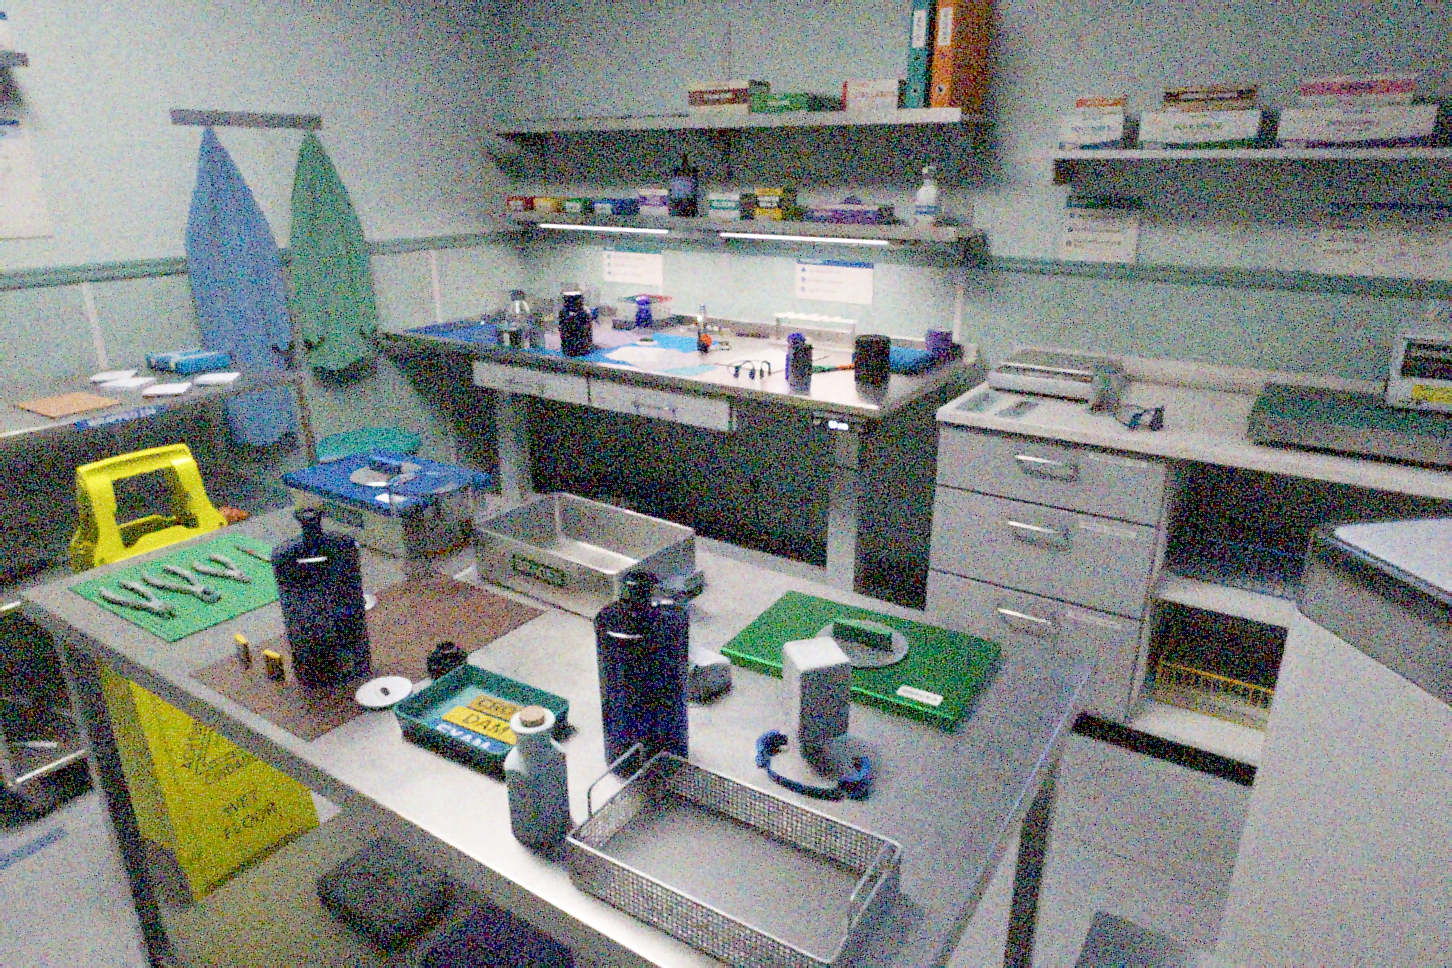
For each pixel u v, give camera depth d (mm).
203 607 1315
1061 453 2252
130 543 1831
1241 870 1459
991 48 2678
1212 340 2569
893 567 3351
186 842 1813
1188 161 2481
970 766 973
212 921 1638
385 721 1051
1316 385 2446
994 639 1232
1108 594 2284
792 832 855
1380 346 2358
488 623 1272
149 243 2708
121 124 2591
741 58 3129
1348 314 2377
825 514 3455
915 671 1121
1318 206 2349
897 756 990
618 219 3283
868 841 809
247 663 1166
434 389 3679
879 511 3321
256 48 2861
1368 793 1207
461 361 3768
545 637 1237
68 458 2634
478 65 3569
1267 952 1410
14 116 2384
